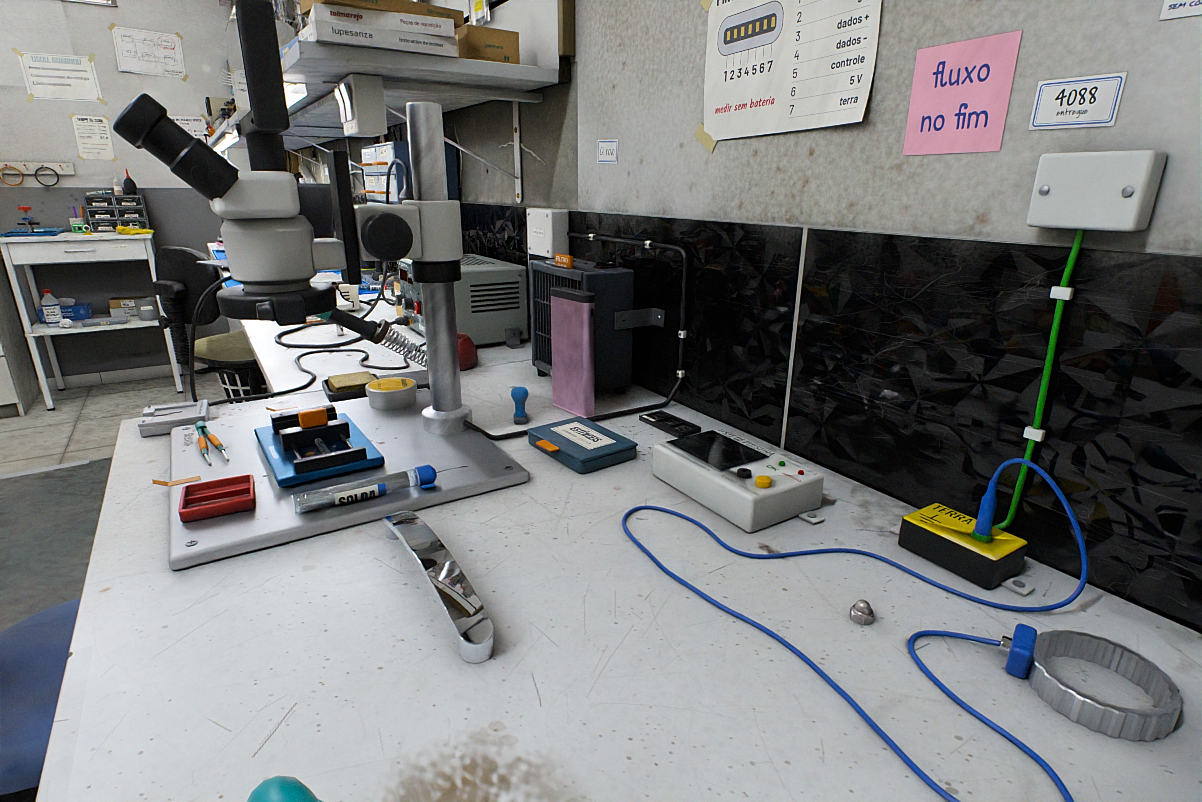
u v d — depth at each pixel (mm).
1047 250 436
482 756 308
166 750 310
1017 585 436
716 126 683
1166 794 291
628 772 300
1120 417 417
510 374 925
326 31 730
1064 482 450
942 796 288
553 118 971
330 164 564
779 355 656
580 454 610
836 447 614
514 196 1128
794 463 556
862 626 401
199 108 3568
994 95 452
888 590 437
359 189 2077
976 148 468
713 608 417
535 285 880
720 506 528
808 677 359
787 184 619
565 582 443
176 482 557
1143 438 408
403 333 1171
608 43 822
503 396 829
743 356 700
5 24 3084
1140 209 379
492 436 679
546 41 915
